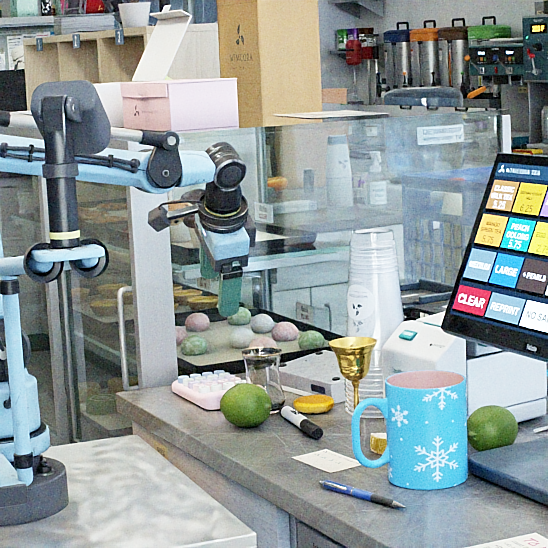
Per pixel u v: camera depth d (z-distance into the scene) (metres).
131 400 2.097
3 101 4.390
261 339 2.401
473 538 1.443
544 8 6.188
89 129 1.321
